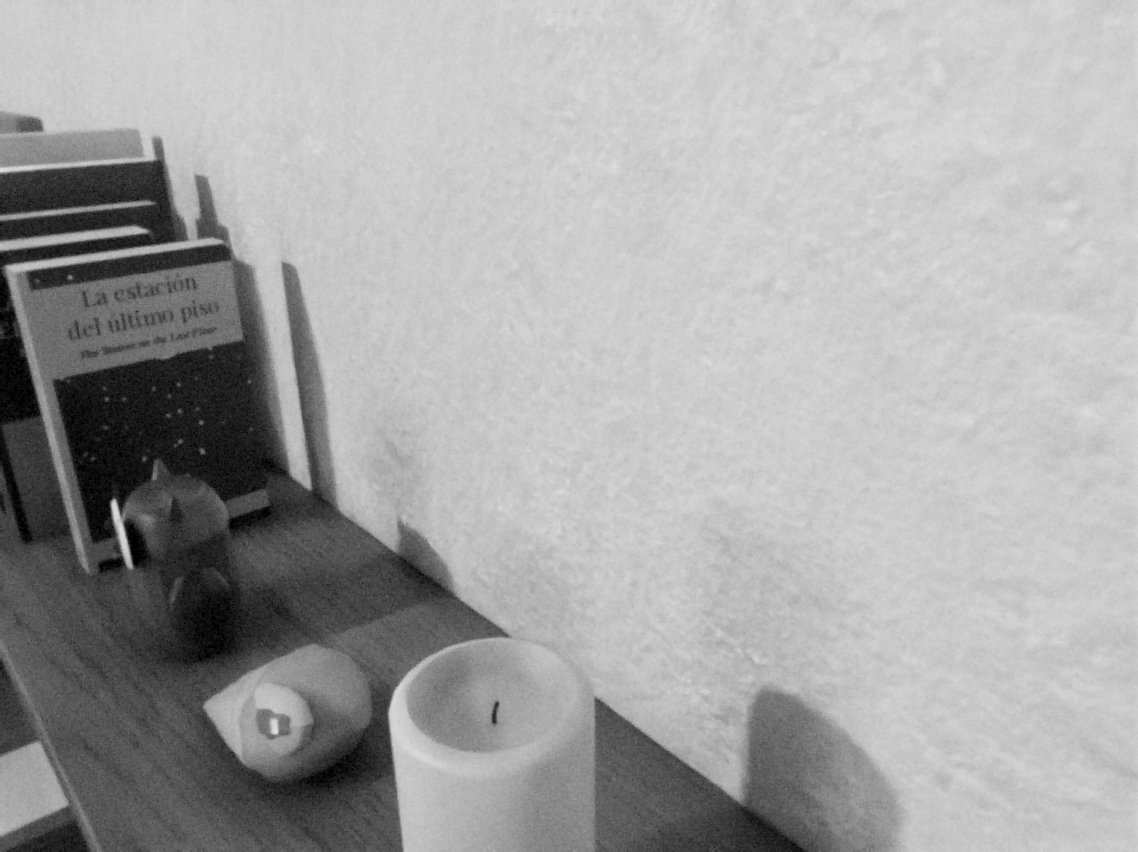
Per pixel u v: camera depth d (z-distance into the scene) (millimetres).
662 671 375
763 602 320
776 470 299
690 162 293
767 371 291
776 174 269
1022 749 257
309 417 591
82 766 379
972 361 238
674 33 285
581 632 413
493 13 348
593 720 250
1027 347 227
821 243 264
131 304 493
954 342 241
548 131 341
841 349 268
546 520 411
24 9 862
